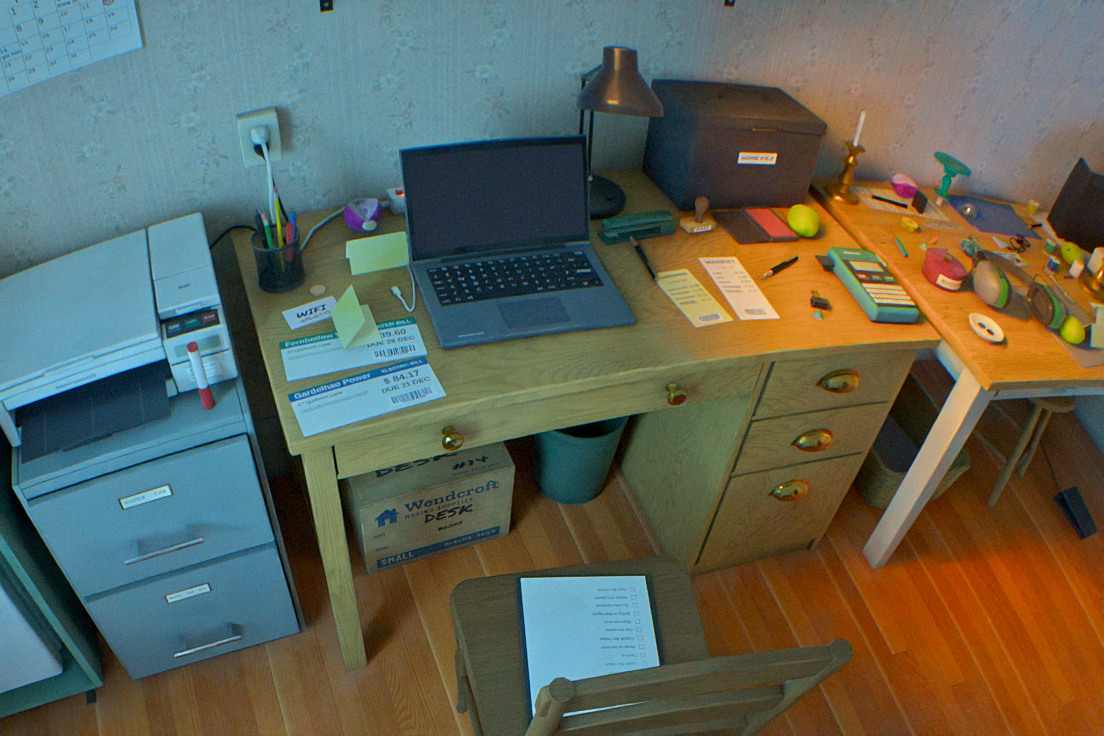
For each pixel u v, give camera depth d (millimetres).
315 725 1883
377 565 2011
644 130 1502
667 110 1354
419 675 1929
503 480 1884
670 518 1968
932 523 2114
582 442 1884
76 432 1253
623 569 1505
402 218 1472
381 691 1914
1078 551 2099
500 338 1313
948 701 1899
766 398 1471
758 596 2011
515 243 1391
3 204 1239
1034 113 1459
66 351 1210
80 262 1313
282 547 1667
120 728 1883
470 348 1315
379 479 1838
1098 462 2265
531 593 1480
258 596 1752
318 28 1129
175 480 1389
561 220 1372
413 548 1999
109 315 1241
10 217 1273
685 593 1485
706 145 1344
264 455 2079
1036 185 1693
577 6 1176
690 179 1420
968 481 2184
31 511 1330
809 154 1387
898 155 1606
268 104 1261
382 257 1389
